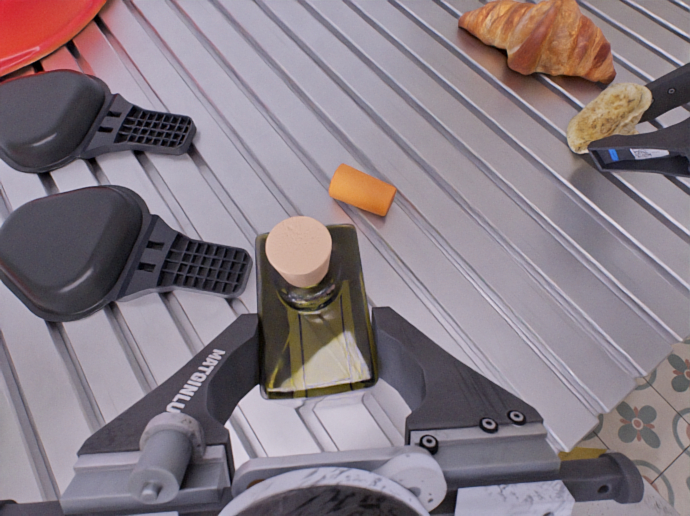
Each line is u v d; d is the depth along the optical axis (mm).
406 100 392
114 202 315
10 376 289
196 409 125
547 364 287
